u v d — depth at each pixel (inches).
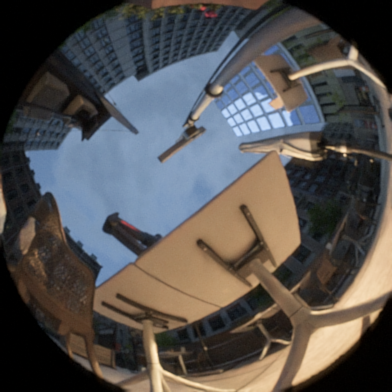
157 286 18.94
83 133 8.66
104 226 19.60
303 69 18.71
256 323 48.39
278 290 13.44
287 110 31.66
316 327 5.01
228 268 20.40
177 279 19.61
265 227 21.98
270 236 23.29
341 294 28.19
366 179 80.52
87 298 8.32
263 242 21.12
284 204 22.03
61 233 9.84
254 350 48.33
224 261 20.66
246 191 18.49
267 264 26.43
